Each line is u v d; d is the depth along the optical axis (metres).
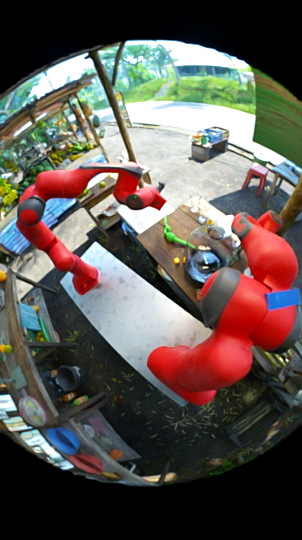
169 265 0.852
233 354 0.187
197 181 2.391
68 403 1.277
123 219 1.447
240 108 4.473
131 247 2.061
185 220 0.963
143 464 0.717
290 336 0.160
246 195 2.046
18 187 2.273
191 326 0.749
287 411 0.648
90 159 2.382
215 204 2.086
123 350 0.766
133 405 1.204
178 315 0.790
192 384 0.238
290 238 1.577
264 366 0.727
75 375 1.249
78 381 1.250
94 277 0.967
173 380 0.310
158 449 0.859
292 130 0.239
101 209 2.582
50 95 1.038
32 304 1.645
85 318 1.763
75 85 1.192
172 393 0.611
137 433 1.018
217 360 0.191
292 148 0.302
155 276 1.808
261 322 0.183
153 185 2.566
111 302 0.906
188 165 2.665
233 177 2.283
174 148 3.124
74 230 2.513
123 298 0.901
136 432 1.026
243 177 2.242
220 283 0.224
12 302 1.083
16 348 0.869
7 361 0.826
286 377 0.522
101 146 2.347
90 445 0.549
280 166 1.279
